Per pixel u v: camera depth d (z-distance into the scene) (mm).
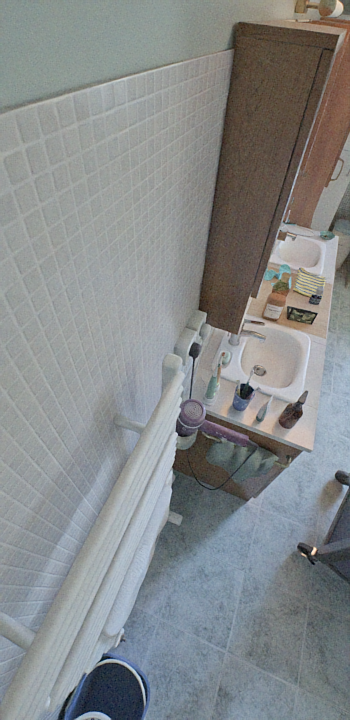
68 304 311
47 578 509
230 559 1597
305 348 1398
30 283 251
